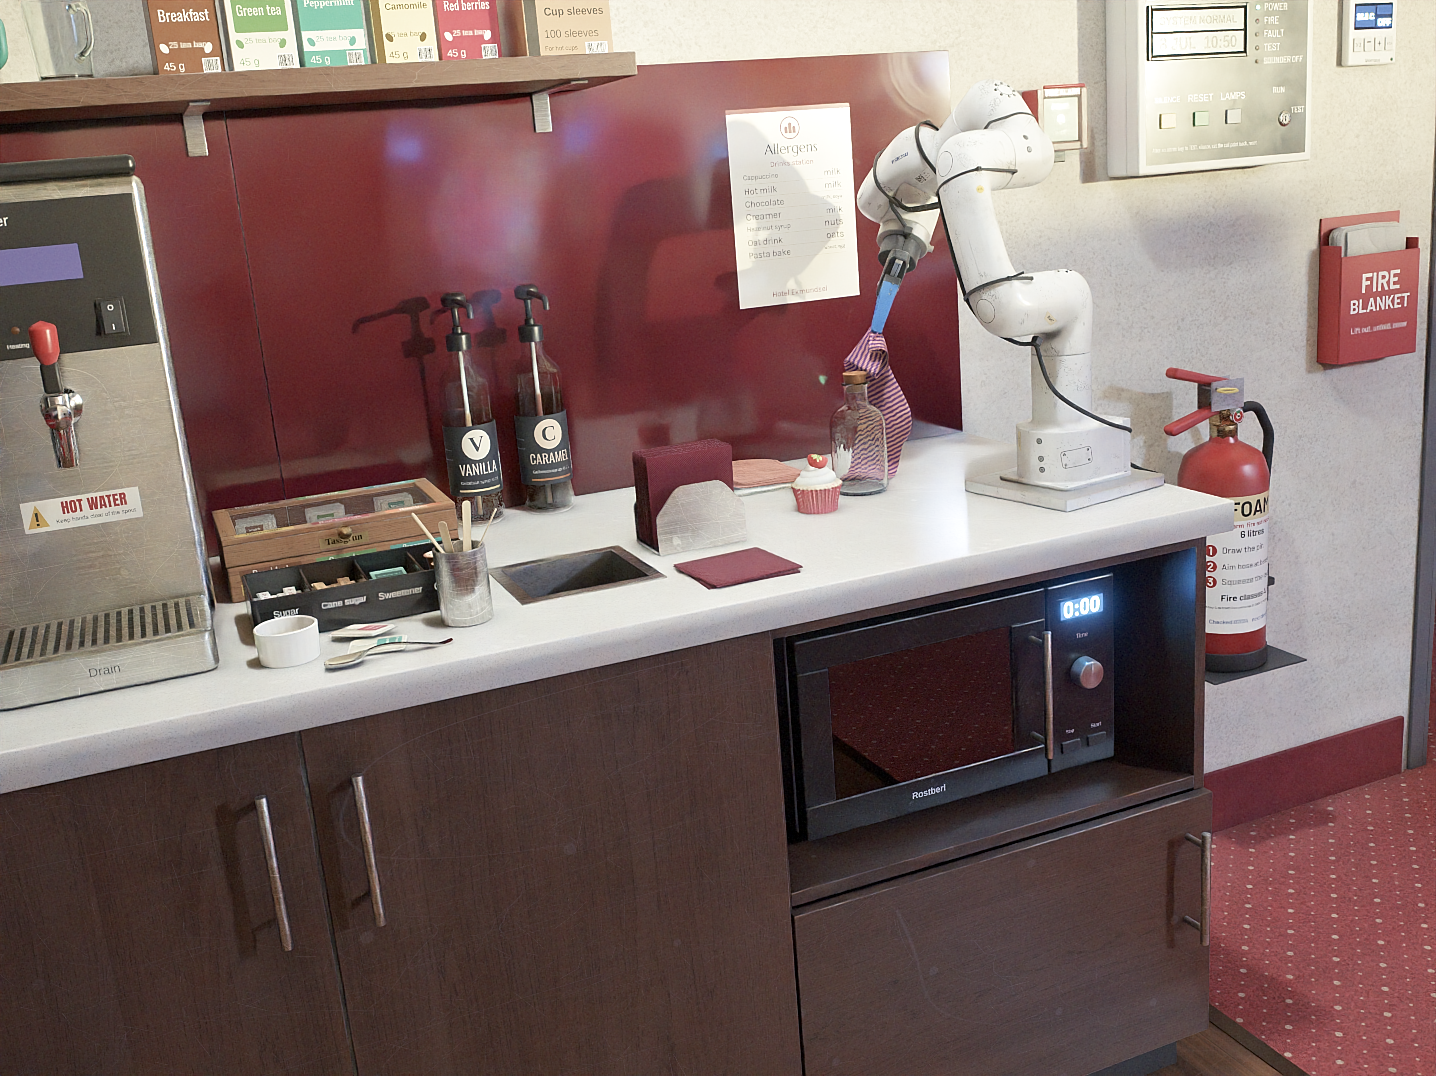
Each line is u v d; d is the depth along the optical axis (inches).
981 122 73.86
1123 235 95.53
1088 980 75.00
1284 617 108.81
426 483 75.02
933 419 92.16
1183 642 74.99
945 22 87.00
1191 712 75.35
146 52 69.96
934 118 87.71
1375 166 103.18
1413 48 102.34
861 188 81.34
